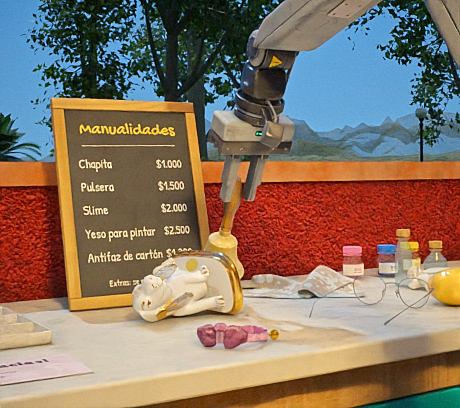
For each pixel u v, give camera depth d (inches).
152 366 32.20
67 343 37.12
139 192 49.79
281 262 62.53
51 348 36.04
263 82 40.99
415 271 53.51
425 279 52.27
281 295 50.88
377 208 67.71
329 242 65.02
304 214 63.65
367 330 39.13
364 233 66.98
